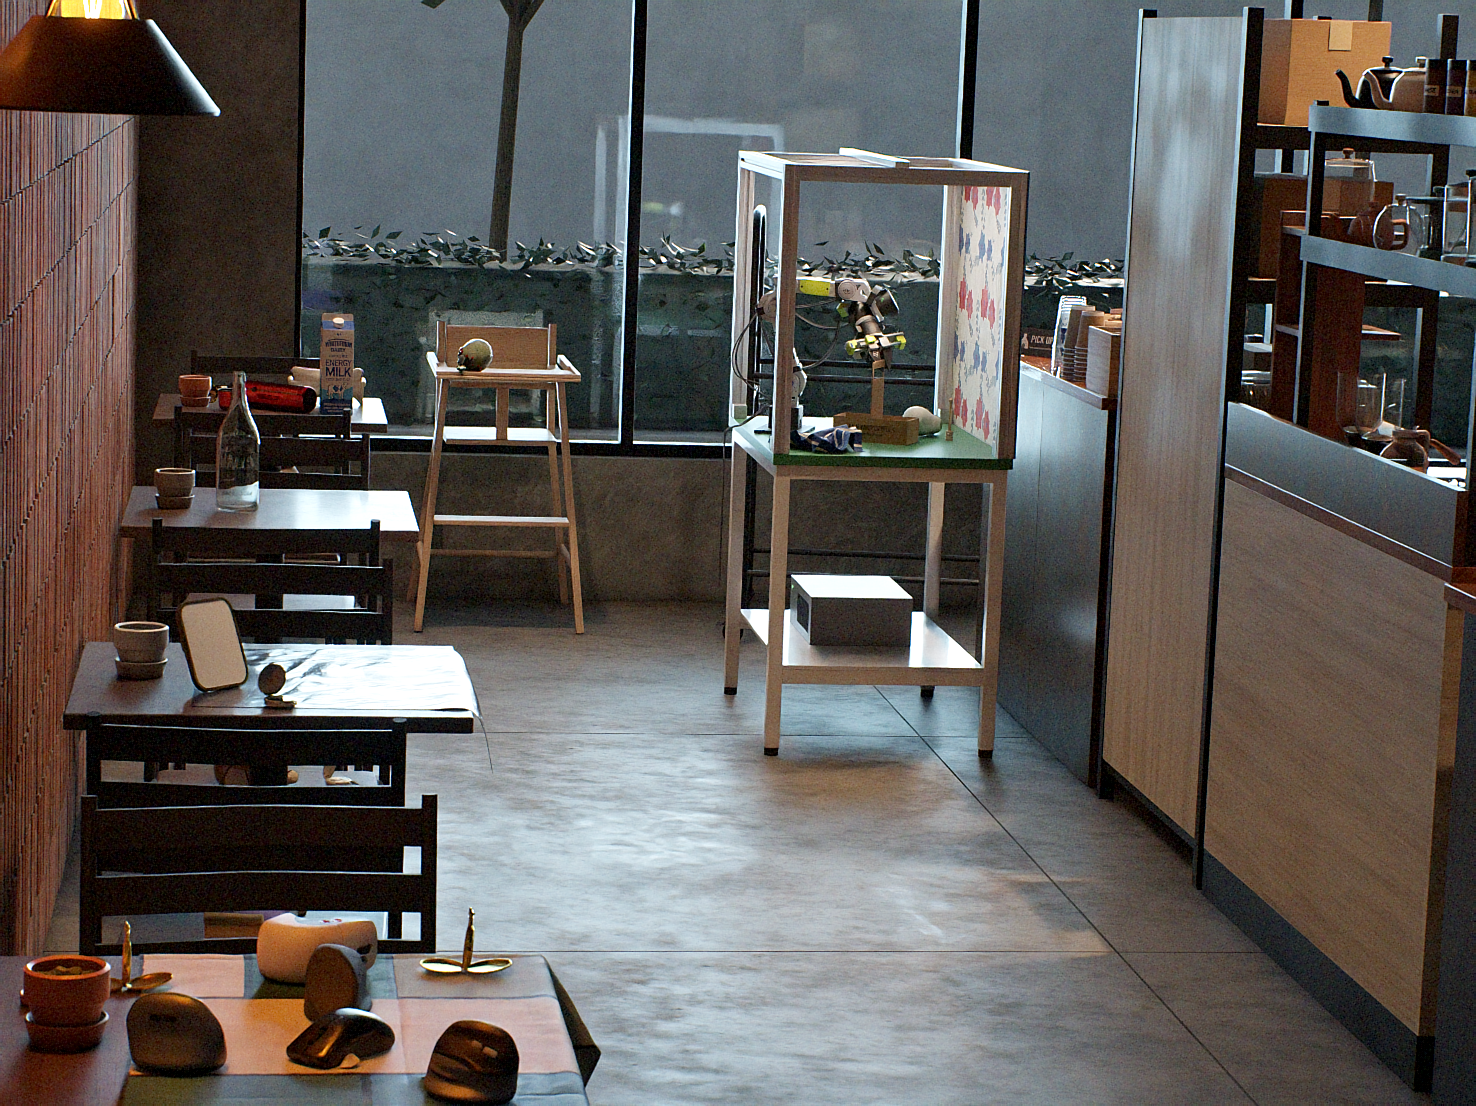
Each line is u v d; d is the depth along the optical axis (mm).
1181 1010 6358
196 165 10391
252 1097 3242
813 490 10803
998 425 8438
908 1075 5889
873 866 7384
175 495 7145
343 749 4641
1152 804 7698
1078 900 7156
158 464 10513
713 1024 6149
